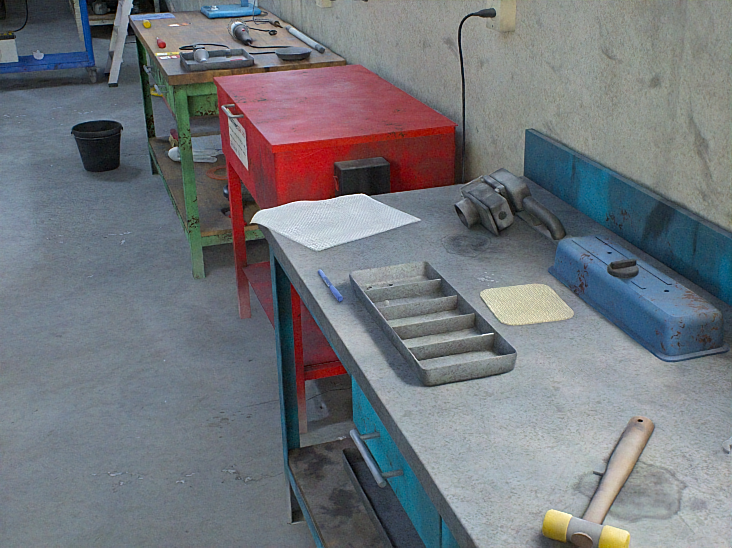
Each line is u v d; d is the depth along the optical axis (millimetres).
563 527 1129
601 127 2116
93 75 7497
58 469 2789
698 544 1140
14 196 5056
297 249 2014
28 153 5788
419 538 2154
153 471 2766
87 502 2643
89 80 7641
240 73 3728
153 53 4060
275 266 2243
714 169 1767
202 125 6296
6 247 4395
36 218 4739
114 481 2728
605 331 1640
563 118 2271
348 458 2413
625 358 1552
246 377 3248
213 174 4639
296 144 2559
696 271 1795
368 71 3359
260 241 4386
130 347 3469
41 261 4232
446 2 2840
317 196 2638
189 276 4041
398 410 1425
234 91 3126
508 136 2568
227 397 3131
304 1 4409
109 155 5391
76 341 3523
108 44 9083
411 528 2186
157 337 3535
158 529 2528
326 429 2942
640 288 1635
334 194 2651
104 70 7985
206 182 4549
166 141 5220
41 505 2637
